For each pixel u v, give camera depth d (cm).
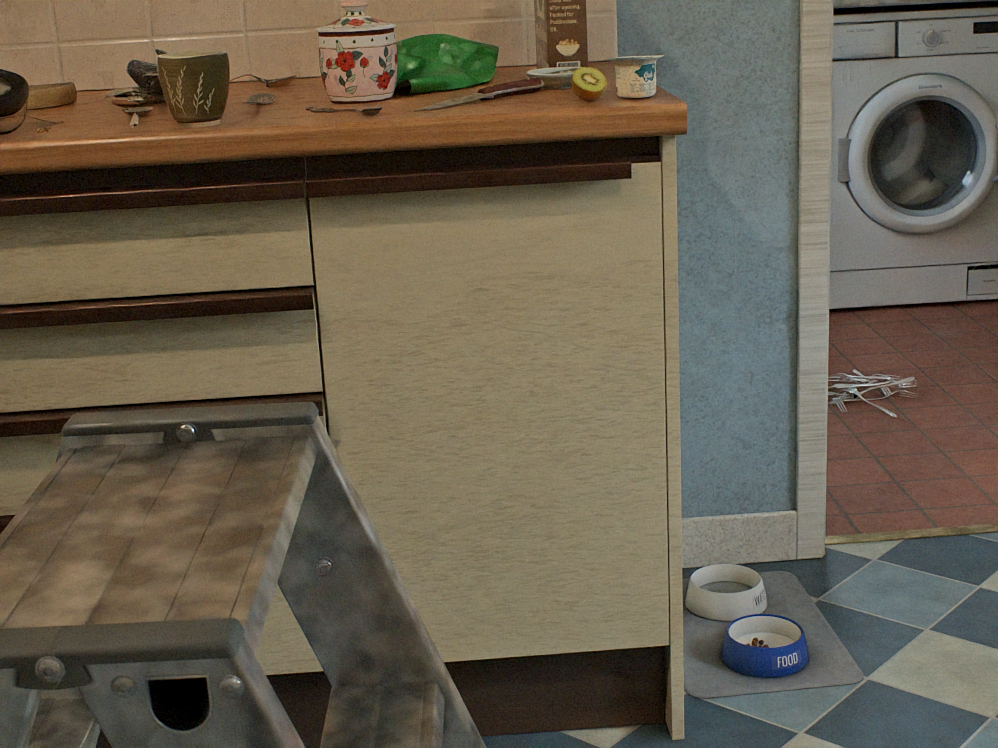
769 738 213.0
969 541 274.9
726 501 267.9
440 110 190.2
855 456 320.2
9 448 194.5
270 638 204.8
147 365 192.5
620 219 191.1
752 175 251.1
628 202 190.5
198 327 191.5
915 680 226.8
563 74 204.3
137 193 183.5
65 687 80.9
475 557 203.3
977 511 288.2
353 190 185.2
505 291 192.8
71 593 91.7
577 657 214.3
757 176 251.2
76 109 213.4
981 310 428.6
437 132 183.9
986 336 402.9
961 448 321.7
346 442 197.3
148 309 187.8
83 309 187.2
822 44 244.1
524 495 201.1
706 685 228.2
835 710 219.5
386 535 201.5
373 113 187.5
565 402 197.7
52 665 80.1
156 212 186.9
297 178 186.3
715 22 243.4
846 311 434.7
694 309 257.2
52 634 82.2
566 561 204.3
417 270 191.3
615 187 189.8
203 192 184.0
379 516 200.6
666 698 216.3
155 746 82.2
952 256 429.4
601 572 205.2
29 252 187.3
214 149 182.7
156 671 80.9
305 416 117.8
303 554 121.4
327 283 191.0
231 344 192.5
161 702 83.0
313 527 120.7
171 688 85.0
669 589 206.8
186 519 102.5
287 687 212.6
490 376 196.0
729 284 256.3
